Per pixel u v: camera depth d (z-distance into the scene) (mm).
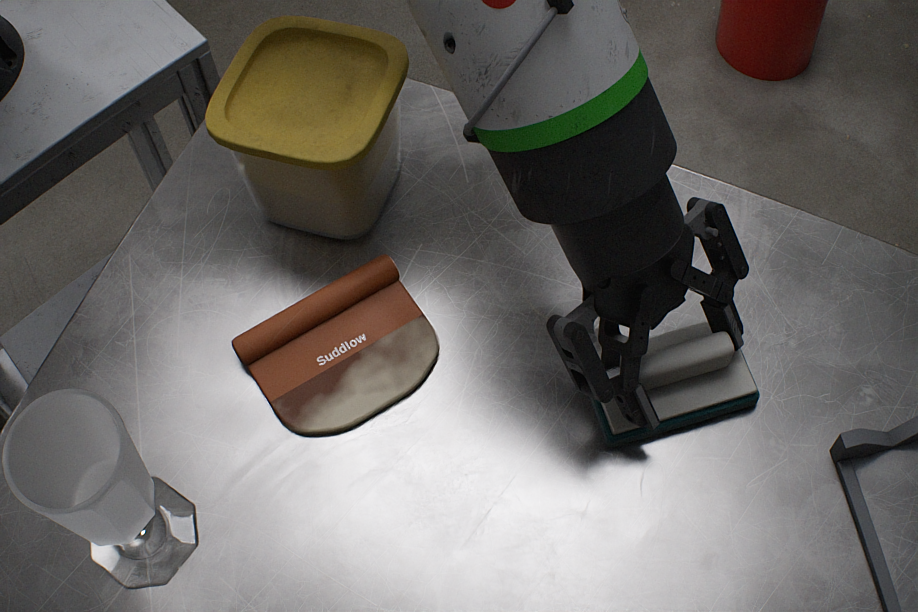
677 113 1995
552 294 794
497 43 546
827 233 809
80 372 781
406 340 773
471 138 628
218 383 772
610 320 667
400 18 2136
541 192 603
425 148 860
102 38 1064
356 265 813
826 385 750
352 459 741
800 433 734
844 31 2085
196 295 807
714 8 2121
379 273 784
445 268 808
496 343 778
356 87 750
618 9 572
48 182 1034
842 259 797
